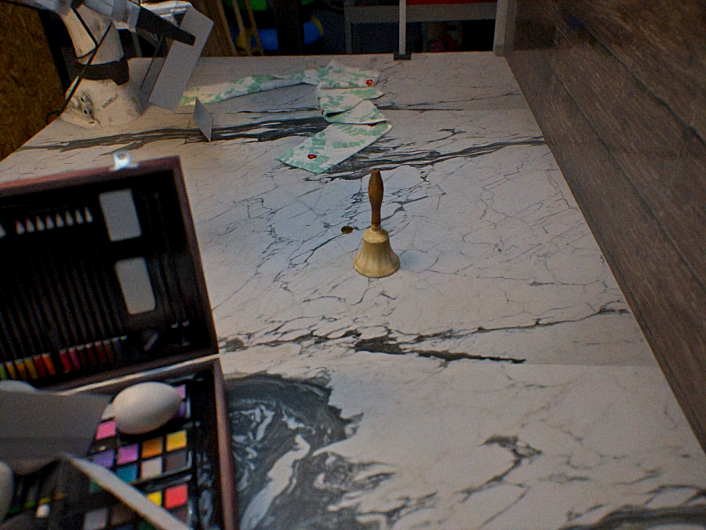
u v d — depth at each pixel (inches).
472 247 38.25
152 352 26.94
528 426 26.43
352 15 91.02
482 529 22.58
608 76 36.27
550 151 49.54
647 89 30.64
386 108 59.23
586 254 37.14
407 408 27.47
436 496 23.76
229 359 30.58
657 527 22.46
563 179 45.39
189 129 56.38
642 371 28.92
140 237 24.58
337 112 58.34
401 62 71.45
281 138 53.98
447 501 23.57
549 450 25.37
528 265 36.40
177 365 30.38
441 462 25.04
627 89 33.28
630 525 22.54
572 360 29.67
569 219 40.61
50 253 23.68
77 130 57.03
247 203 44.17
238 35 189.10
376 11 90.51
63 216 23.48
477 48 164.06
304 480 24.57
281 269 37.00
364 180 46.60
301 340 31.54
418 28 223.17
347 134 53.80
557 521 22.75
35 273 23.80
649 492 23.64
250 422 27.16
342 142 52.38
